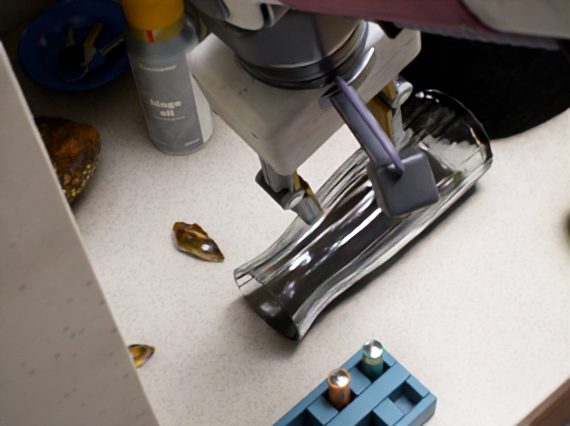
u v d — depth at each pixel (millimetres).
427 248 780
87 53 901
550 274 760
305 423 704
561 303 746
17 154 242
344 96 462
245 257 786
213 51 470
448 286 760
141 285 779
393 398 700
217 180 829
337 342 741
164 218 812
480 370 721
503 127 815
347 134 846
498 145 829
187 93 788
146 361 743
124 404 359
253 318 757
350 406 685
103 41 917
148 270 786
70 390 328
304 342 743
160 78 766
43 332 297
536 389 711
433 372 723
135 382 354
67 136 797
